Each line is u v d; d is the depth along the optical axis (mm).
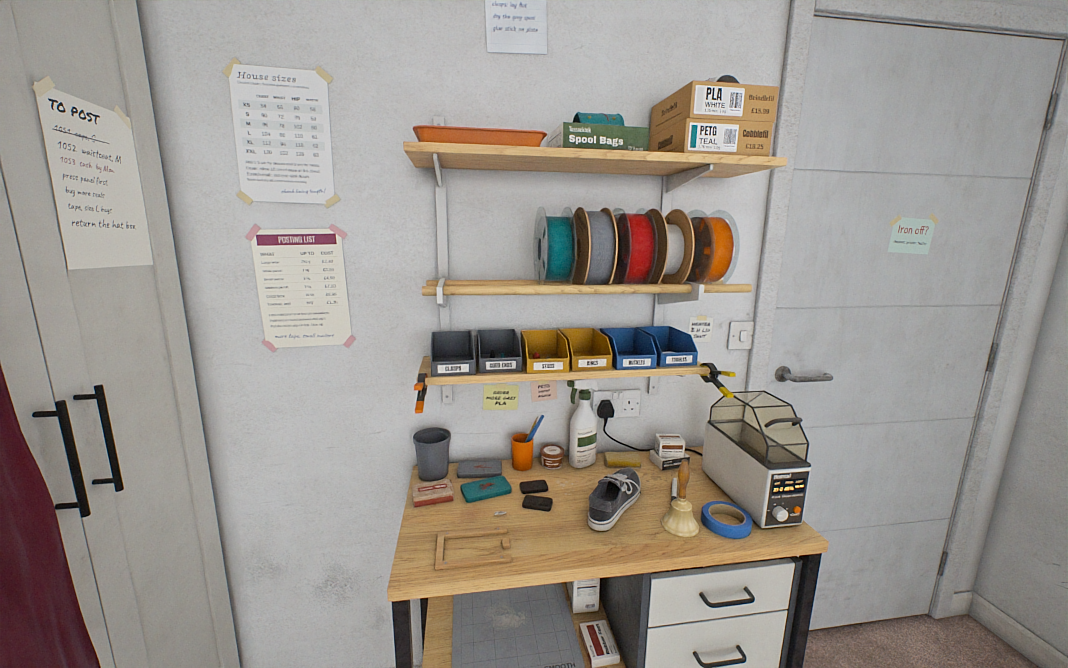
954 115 1280
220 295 1076
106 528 804
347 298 1120
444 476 1162
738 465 1043
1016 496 1564
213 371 1110
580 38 1080
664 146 1049
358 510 1248
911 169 1295
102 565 793
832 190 1270
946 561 1639
